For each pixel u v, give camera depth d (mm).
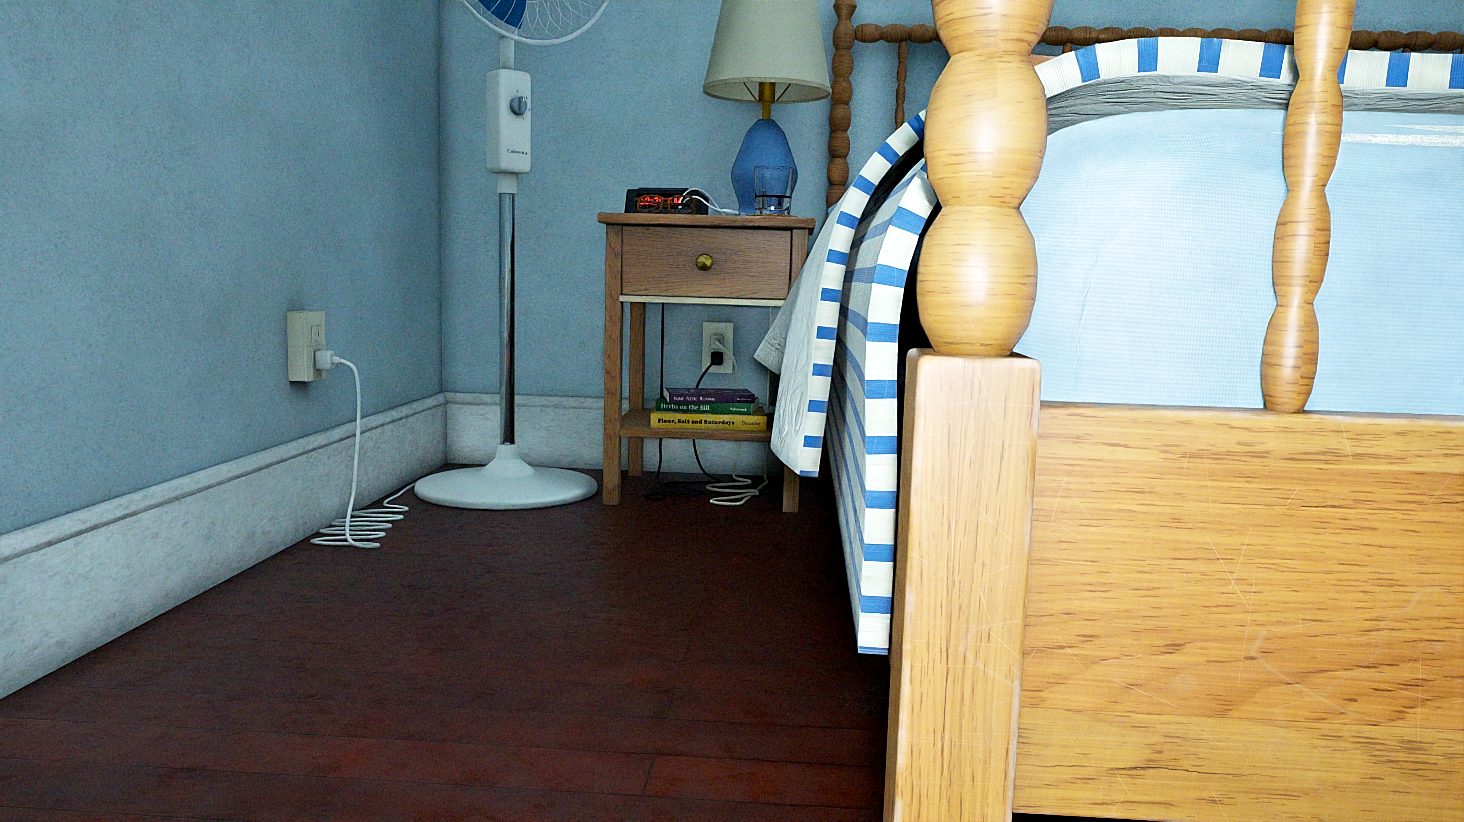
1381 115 490
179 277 1428
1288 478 428
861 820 914
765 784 973
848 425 791
